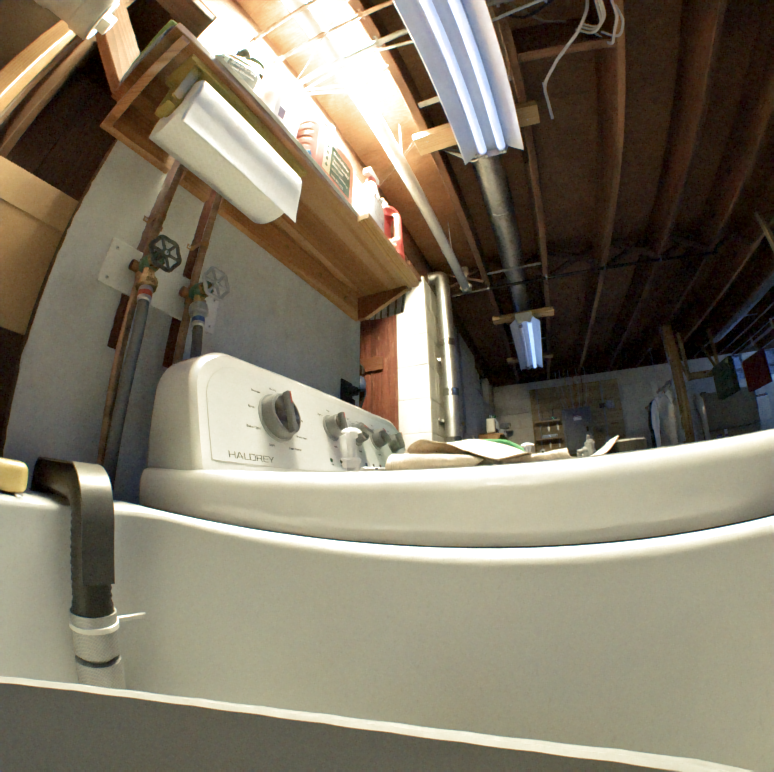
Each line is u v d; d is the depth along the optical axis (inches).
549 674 4.30
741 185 41.79
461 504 8.17
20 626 5.40
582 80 40.13
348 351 46.81
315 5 32.19
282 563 7.32
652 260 70.57
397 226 45.13
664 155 49.67
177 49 14.71
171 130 16.17
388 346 86.79
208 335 26.24
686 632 3.49
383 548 6.82
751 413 97.55
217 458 14.64
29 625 5.65
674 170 48.07
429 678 5.13
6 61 10.79
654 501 6.12
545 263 78.73
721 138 40.66
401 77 37.76
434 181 67.10
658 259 69.81
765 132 29.00
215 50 26.73
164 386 16.22
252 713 2.73
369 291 48.00
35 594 6.19
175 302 23.26
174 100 16.90
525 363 139.92
